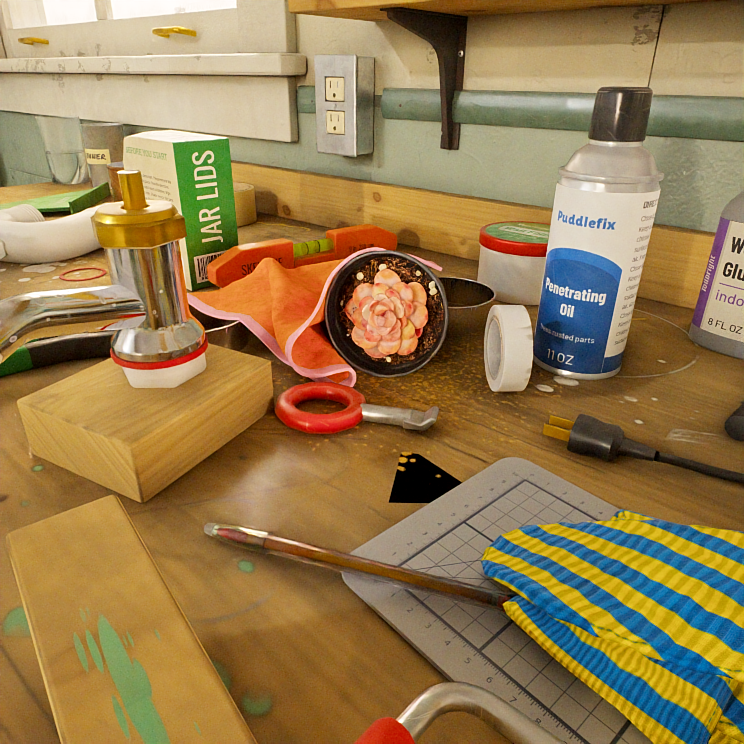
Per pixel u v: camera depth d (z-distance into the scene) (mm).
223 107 898
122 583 154
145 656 134
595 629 207
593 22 543
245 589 247
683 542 239
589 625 208
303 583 250
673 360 451
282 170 853
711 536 239
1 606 238
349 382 406
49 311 264
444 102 648
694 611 209
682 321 524
